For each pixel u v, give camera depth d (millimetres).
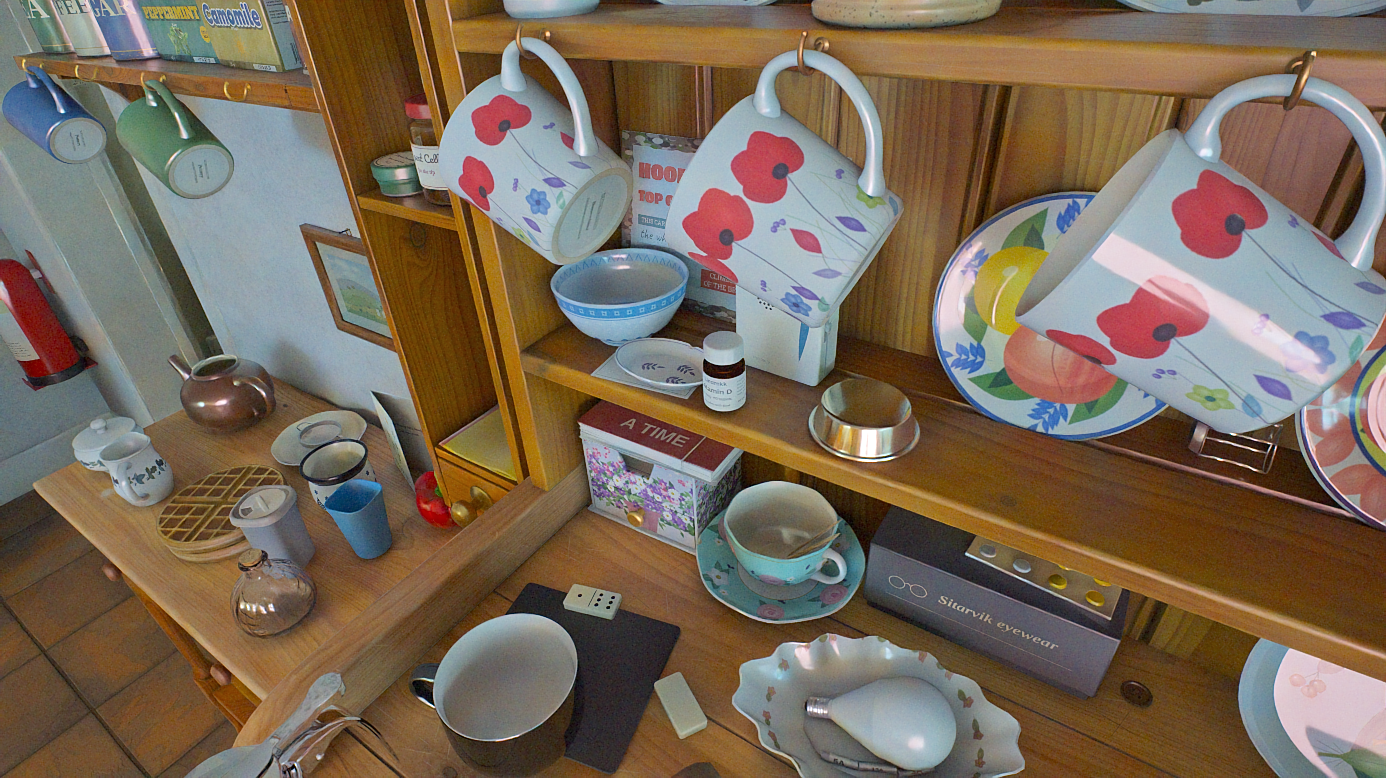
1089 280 257
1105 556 379
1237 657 529
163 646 1826
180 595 950
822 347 507
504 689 548
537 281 586
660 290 621
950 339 491
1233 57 251
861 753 502
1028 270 467
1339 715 457
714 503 677
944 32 305
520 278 569
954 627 565
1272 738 463
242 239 1216
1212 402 265
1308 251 242
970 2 313
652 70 567
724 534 675
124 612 1926
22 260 2195
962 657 568
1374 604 343
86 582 2026
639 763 510
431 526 1039
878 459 448
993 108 443
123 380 2198
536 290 588
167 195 1305
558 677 547
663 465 626
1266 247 241
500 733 524
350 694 537
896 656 540
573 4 434
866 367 545
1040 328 289
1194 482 421
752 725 530
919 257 517
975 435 469
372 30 623
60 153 973
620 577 656
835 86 493
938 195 488
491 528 641
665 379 536
